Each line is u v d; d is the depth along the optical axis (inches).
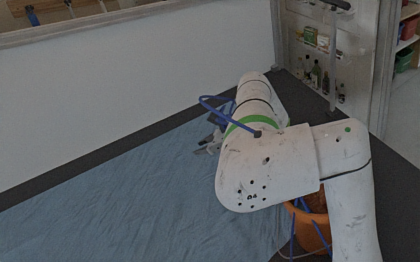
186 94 53.84
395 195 39.51
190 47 51.48
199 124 50.90
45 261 31.36
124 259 31.68
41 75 37.70
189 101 54.77
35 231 34.12
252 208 17.37
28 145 39.03
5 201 37.38
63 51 38.57
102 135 45.44
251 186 16.96
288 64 94.07
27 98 37.40
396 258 32.50
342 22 71.42
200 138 47.94
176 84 51.77
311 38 78.17
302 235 30.67
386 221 36.25
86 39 39.99
